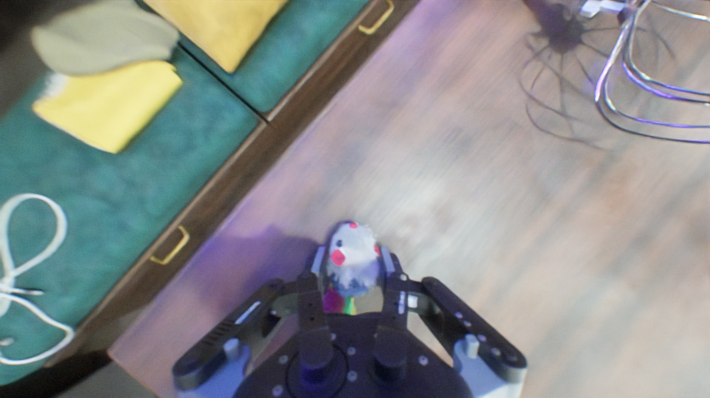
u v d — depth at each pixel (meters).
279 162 0.185
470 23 0.189
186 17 0.402
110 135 0.423
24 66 0.539
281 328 0.184
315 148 0.185
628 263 0.192
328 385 0.075
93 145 0.440
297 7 0.473
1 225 0.451
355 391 0.073
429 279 0.129
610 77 0.192
